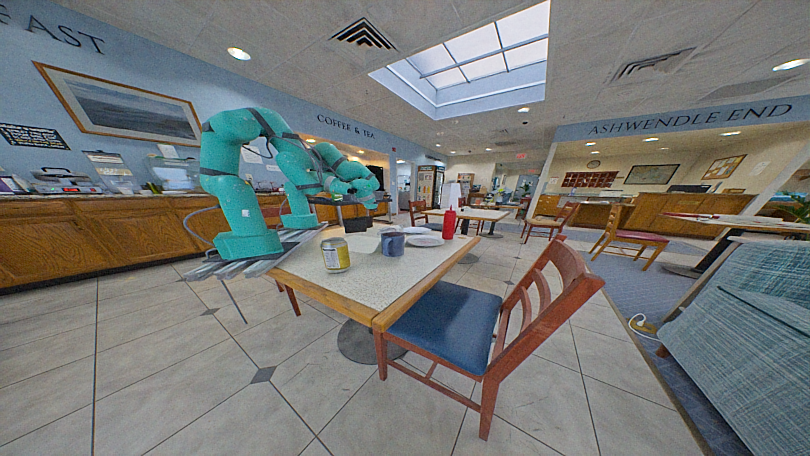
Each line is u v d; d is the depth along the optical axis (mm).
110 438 602
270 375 812
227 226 2157
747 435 527
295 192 838
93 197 1446
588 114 3233
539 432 640
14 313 1157
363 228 961
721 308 692
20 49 1378
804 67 1947
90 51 1573
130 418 654
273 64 2082
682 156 4604
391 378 811
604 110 3063
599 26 1519
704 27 1508
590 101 2769
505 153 6494
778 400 492
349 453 579
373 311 347
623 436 634
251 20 1533
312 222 921
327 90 2618
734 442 625
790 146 2803
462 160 7322
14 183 1304
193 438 606
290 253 630
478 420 669
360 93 2681
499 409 704
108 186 1718
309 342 989
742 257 711
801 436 440
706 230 3425
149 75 1819
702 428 660
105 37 1605
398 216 5526
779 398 491
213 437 609
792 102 2532
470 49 2644
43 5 1396
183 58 1946
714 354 665
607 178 5421
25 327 1049
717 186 3734
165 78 1894
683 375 852
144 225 1688
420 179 6102
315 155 719
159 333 1027
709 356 677
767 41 1631
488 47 2588
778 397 493
